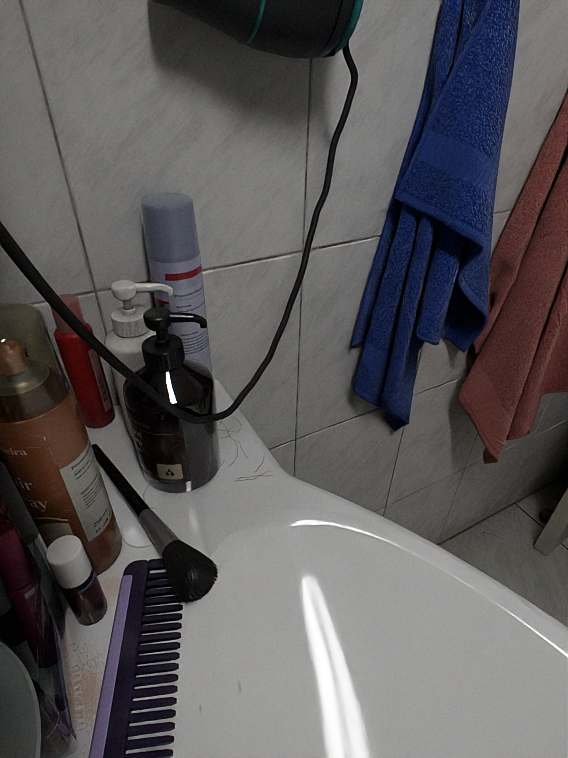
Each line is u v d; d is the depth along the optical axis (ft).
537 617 1.177
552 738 1.079
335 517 1.383
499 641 1.183
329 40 1.253
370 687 1.220
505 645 1.176
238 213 1.669
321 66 1.532
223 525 1.353
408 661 1.233
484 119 1.632
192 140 1.464
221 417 1.356
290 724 1.168
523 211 2.269
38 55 1.185
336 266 2.017
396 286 2.062
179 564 1.129
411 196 1.835
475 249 1.869
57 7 1.154
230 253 1.739
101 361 1.725
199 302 1.560
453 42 1.615
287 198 1.729
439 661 1.215
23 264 0.723
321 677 1.233
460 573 1.265
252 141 1.555
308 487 1.470
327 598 1.317
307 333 2.149
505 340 2.580
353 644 1.268
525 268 2.382
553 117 2.158
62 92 1.246
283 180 1.683
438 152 1.725
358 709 1.198
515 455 4.180
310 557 1.354
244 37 1.221
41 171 1.319
